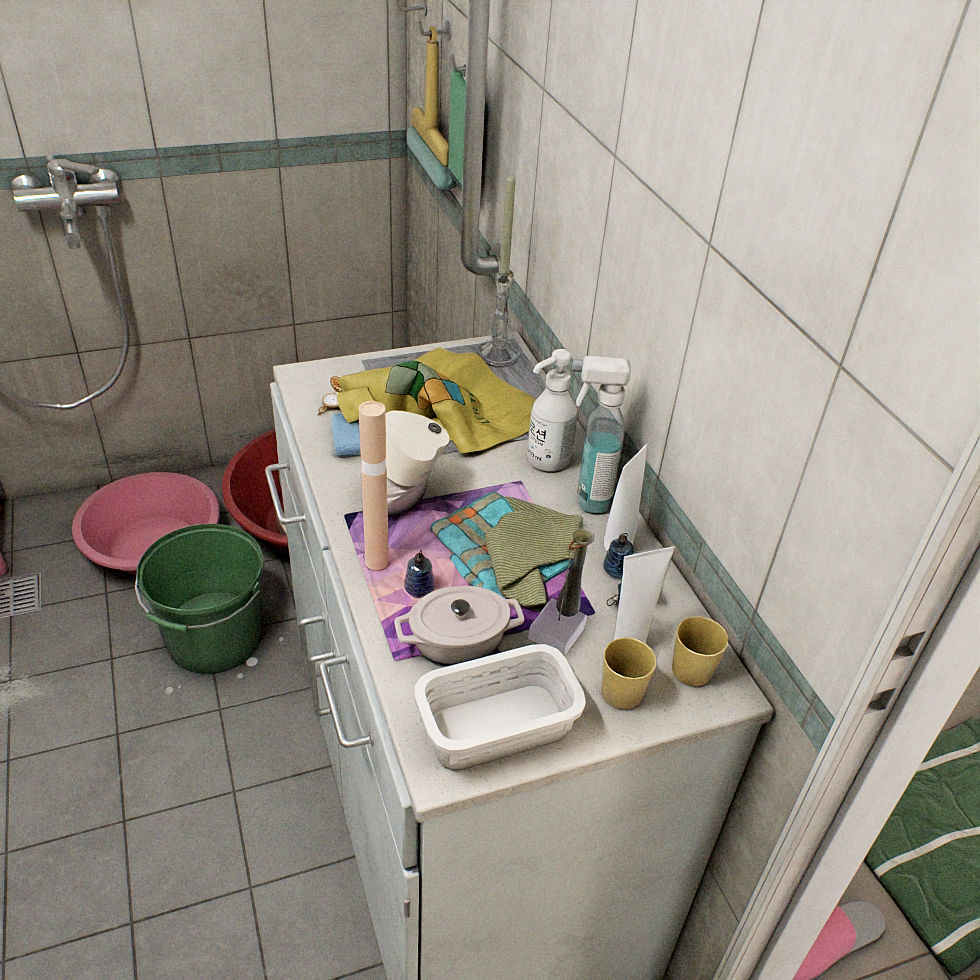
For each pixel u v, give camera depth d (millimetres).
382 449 1135
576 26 1300
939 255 775
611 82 1236
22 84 1876
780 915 1286
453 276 2044
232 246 2222
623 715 1112
